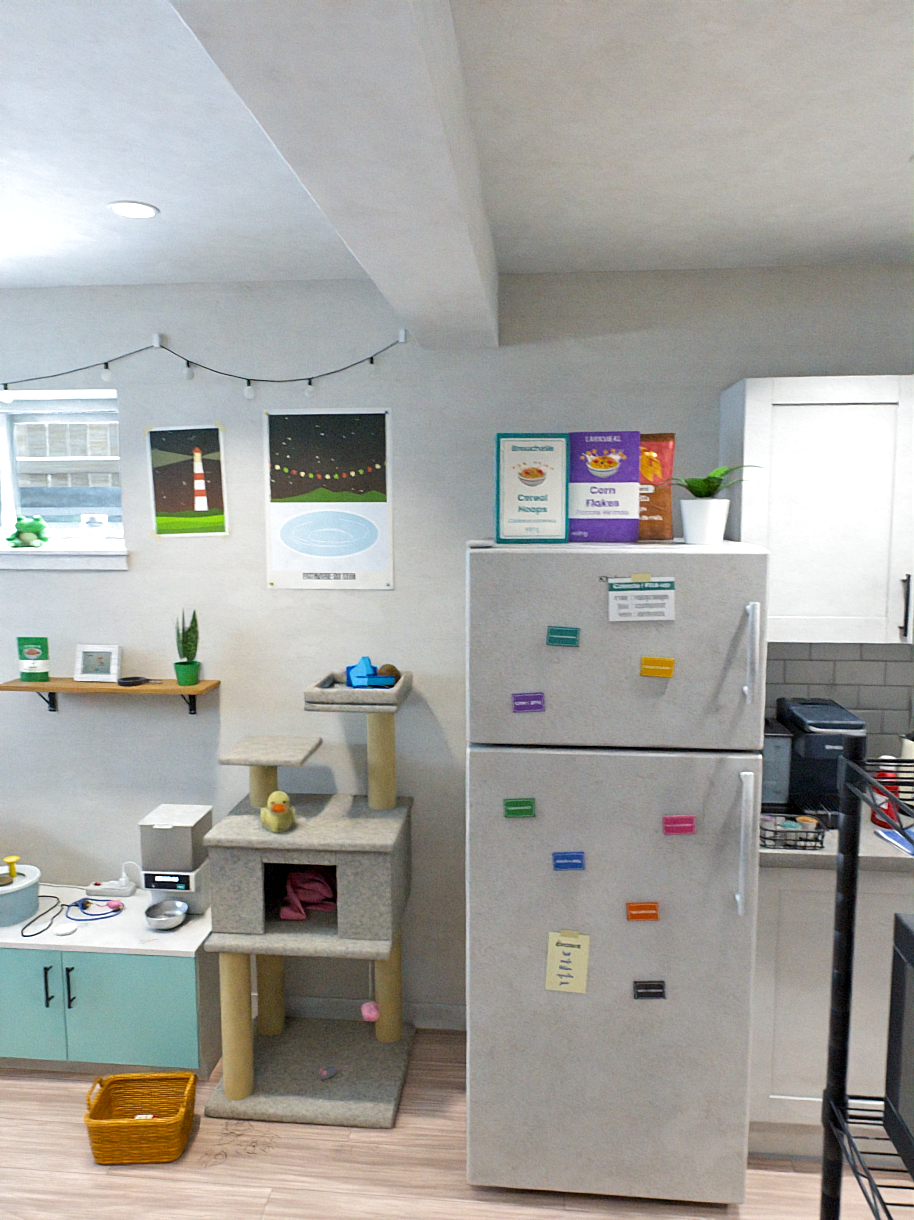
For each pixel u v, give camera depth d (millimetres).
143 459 2870
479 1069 2199
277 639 2895
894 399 2311
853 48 1376
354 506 2818
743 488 2375
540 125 1650
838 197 2036
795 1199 2244
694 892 2093
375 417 2779
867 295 2597
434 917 2952
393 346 2750
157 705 2963
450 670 2850
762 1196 2254
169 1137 2357
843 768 1047
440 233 1595
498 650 2073
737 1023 2119
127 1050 2660
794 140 1720
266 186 1958
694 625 2022
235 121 1630
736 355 2653
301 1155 2401
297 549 2852
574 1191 2212
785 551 2390
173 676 2945
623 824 2091
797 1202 2235
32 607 2967
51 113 1595
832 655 2720
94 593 2939
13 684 2859
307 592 2867
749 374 2655
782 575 2398
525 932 2146
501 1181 2228
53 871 3071
